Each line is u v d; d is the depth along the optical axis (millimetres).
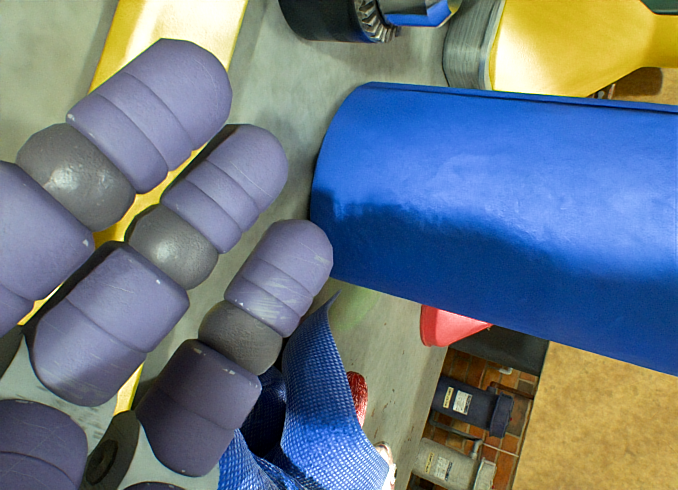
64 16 113
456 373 2459
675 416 458
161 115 66
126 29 118
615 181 170
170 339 167
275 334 90
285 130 198
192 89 67
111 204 65
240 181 83
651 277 165
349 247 222
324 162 217
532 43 393
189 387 82
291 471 171
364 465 176
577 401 491
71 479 68
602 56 407
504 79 406
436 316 431
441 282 208
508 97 206
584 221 172
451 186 192
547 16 388
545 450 489
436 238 198
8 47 105
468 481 2015
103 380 75
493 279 193
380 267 220
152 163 67
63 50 115
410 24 167
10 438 63
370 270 225
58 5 112
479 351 2099
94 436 76
